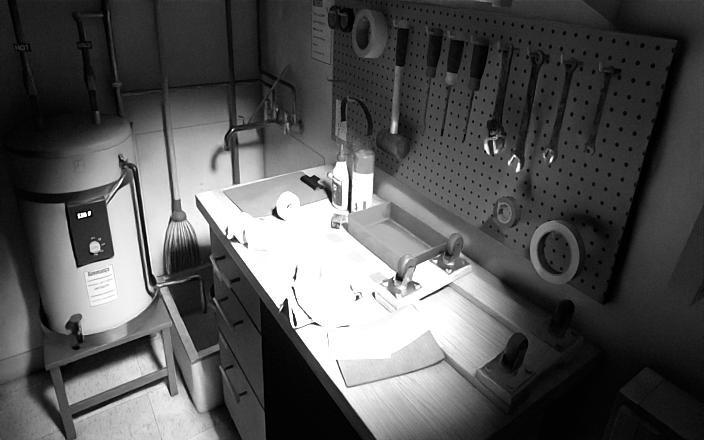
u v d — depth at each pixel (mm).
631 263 893
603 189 894
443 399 839
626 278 907
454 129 1201
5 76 1669
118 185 1587
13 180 1528
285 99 2054
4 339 1947
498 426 793
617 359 951
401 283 1043
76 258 1594
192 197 2222
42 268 1617
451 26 1148
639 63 802
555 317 926
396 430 778
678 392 847
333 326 993
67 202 1518
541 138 990
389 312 1045
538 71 926
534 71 931
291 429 1473
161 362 2145
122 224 1667
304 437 1523
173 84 2010
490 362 864
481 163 1144
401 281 1059
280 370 1362
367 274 1167
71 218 1515
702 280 712
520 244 1086
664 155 812
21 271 1901
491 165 1119
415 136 1335
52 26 1700
